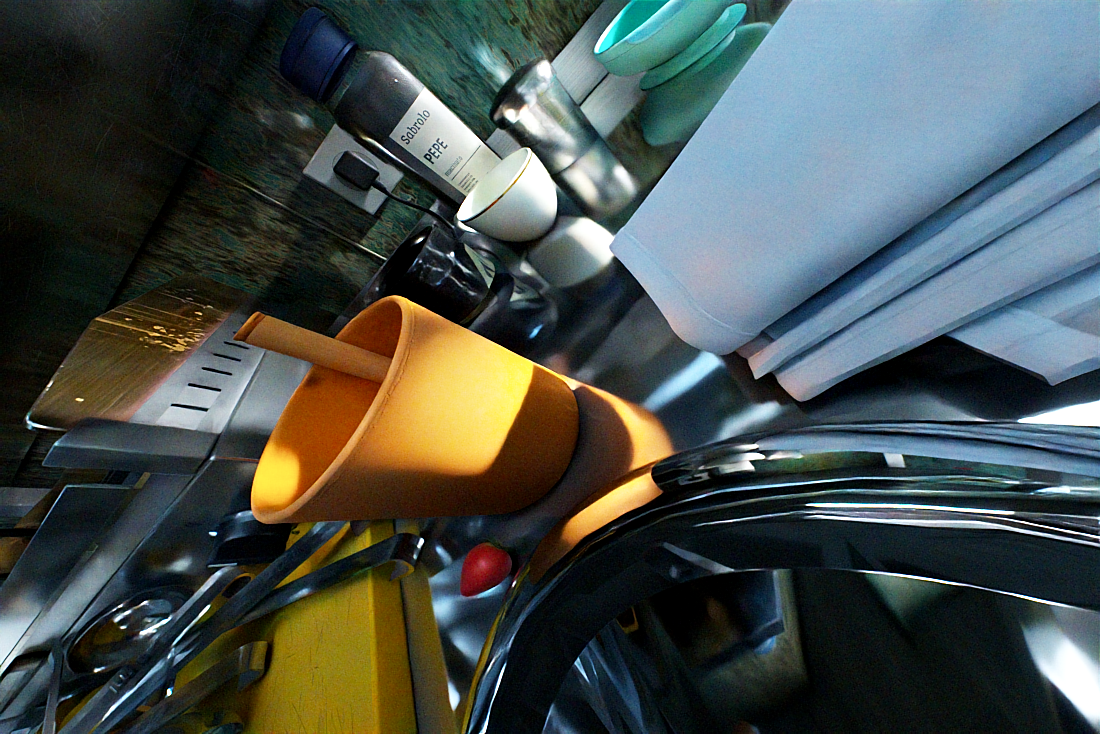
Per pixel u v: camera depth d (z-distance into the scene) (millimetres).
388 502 113
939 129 59
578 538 61
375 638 170
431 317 130
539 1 357
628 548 53
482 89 391
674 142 242
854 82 77
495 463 129
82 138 202
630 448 148
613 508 60
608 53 280
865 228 70
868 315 87
